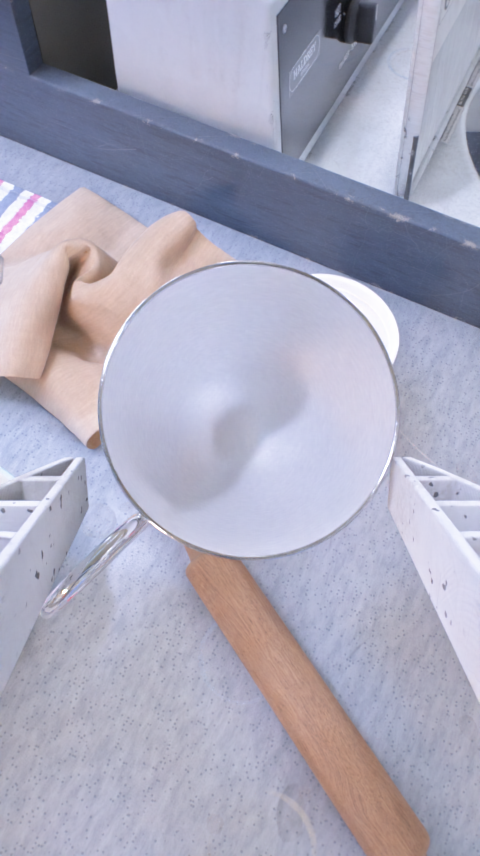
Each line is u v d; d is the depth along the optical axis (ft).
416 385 1.747
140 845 1.237
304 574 1.494
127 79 1.835
